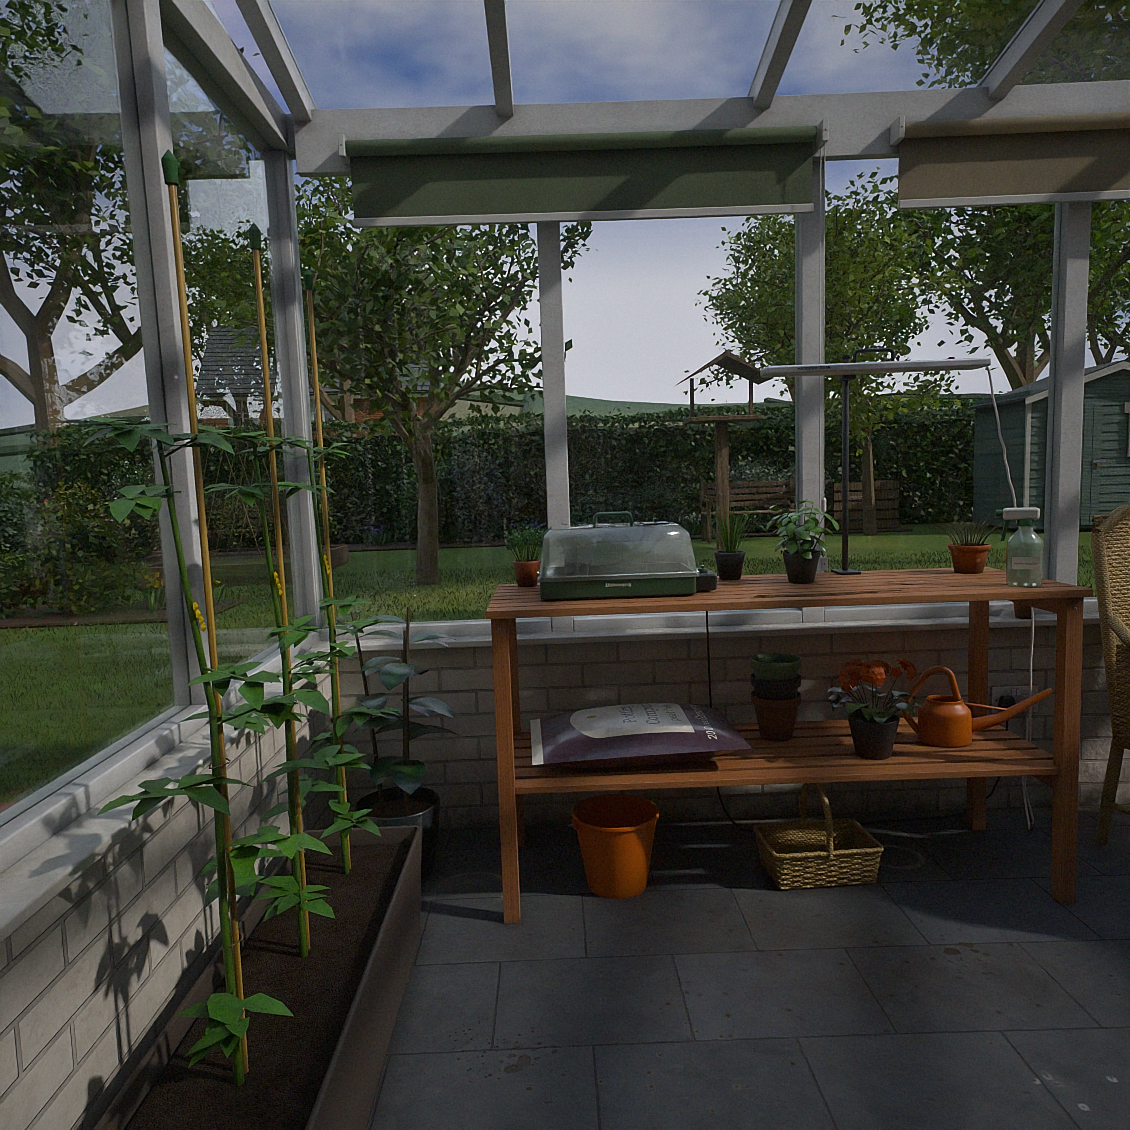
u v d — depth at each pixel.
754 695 2.468
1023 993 1.802
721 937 2.043
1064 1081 1.550
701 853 2.487
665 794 2.715
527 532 2.447
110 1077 1.315
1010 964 1.904
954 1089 1.536
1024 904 2.155
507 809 2.105
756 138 2.449
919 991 1.816
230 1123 1.198
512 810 2.106
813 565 2.297
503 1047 1.681
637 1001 1.809
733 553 2.409
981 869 2.342
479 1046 1.687
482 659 2.658
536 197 2.489
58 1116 1.183
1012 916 2.100
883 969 1.897
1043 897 2.186
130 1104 1.230
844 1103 1.509
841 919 2.107
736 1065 1.610
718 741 2.172
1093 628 2.679
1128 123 2.464
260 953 1.619
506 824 2.109
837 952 1.966
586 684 2.672
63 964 1.201
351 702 2.666
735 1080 1.571
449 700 2.670
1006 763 2.168
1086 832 2.554
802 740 2.396
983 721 2.317
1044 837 2.527
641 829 2.207
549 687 2.671
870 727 2.195
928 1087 1.542
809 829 2.425
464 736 2.684
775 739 2.393
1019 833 2.558
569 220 2.490
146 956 1.434
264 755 2.029
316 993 1.487
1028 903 2.159
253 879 1.313
